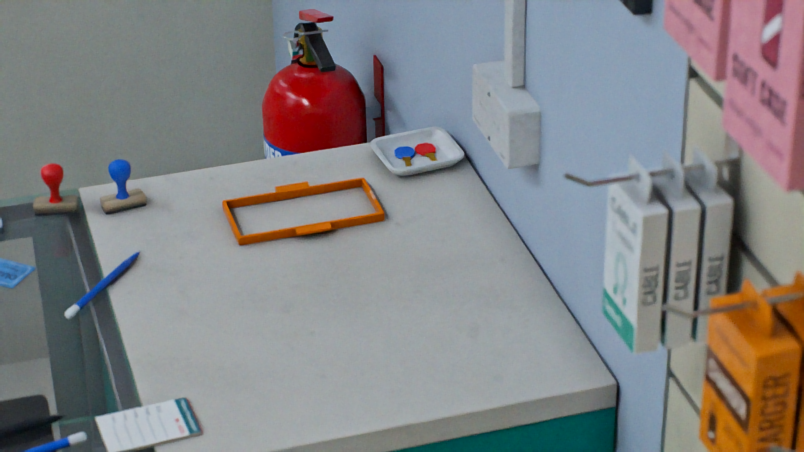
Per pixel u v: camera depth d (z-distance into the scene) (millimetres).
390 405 1828
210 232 2110
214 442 1782
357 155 2257
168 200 2172
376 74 2626
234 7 3301
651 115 1662
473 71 2049
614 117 1753
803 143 1193
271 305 1981
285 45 3261
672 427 1686
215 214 2144
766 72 1205
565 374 1867
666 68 1611
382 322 1951
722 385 1327
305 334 1934
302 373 1876
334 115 2557
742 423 1304
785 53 1175
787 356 1270
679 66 1583
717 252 1459
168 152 3408
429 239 2090
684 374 1636
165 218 2138
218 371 1881
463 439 1835
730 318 1300
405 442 1813
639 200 1439
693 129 1527
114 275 2023
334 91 2559
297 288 2009
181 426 1798
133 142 3377
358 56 2733
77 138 3341
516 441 1856
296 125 2555
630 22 1674
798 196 1360
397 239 2091
